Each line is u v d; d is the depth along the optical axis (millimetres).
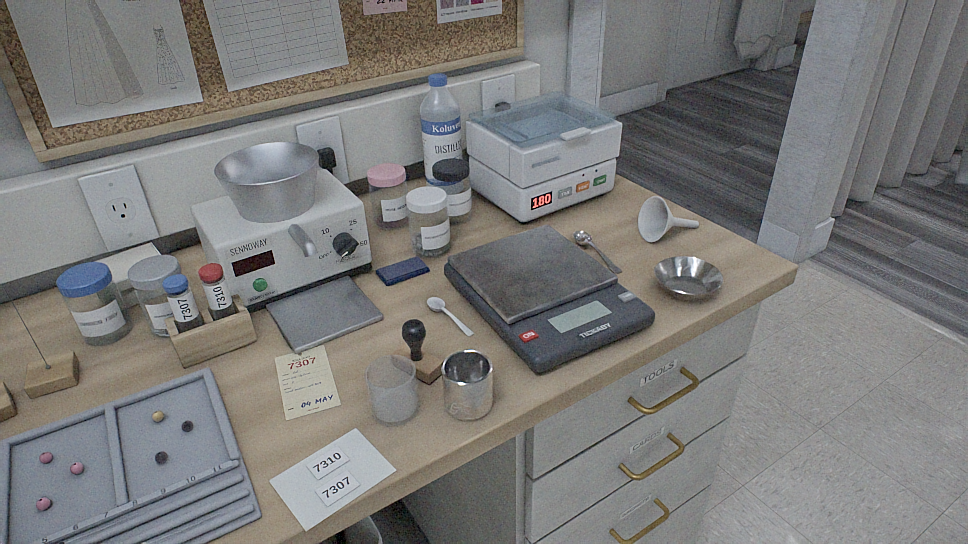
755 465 1546
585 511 939
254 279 825
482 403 671
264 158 881
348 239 857
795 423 1652
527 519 872
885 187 2718
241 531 579
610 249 955
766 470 1533
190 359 759
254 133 946
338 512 596
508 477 841
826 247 2341
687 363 900
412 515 1388
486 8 1099
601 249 956
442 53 1093
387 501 629
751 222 2504
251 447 660
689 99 3673
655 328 801
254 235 799
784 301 2080
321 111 1005
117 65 834
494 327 790
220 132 944
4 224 818
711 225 1006
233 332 775
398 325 820
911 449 1571
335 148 1022
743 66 4096
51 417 701
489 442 680
